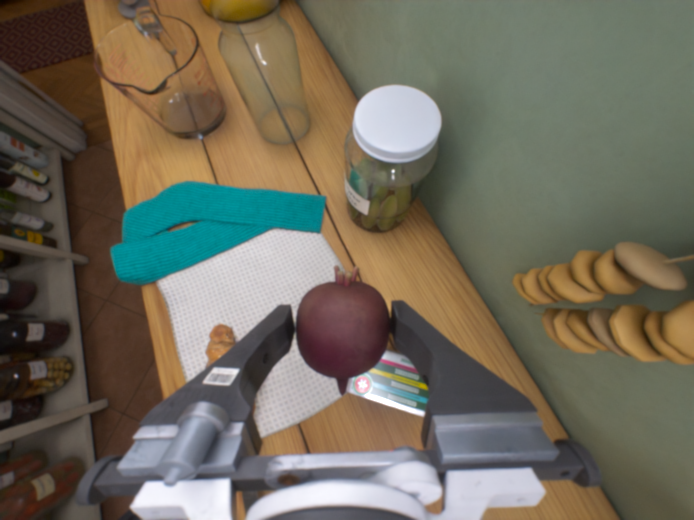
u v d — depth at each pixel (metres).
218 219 0.346
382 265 0.334
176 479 0.064
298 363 0.295
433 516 0.064
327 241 0.345
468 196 0.266
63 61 1.669
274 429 0.274
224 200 0.359
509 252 0.244
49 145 1.306
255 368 0.117
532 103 0.167
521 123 0.179
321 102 0.425
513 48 0.163
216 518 0.065
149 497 0.070
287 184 0.374
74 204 1.330
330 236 0.347
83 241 1.263
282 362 0.296
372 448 0.269
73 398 0.952
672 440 0.173
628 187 0.138
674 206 0.124
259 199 0.356
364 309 0.137
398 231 0.349
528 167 0.188
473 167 0.242
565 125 0.154
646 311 0.128
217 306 0.317
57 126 1.306
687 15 0.099
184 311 0.315
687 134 0.111
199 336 0.305
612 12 0.117
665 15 0.103
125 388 1.051
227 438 0.080
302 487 0.055
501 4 0.159
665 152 0.119
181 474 0.066
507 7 0.157
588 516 0.250
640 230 0.141
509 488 0.069
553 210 0.184
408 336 0.131
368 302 0.141
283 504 0.053
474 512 0.064
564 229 0.182
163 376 0.293
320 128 0.407
